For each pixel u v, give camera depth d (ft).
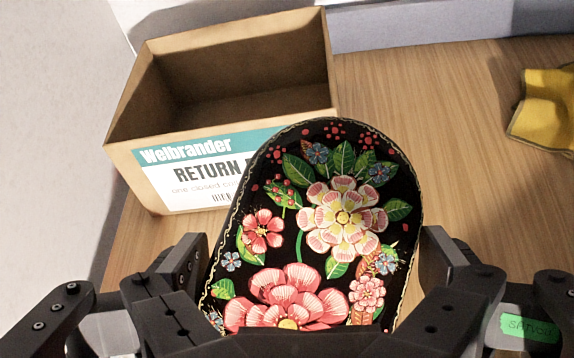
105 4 1.732
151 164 1.272
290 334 0.304
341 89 1.680
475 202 1.253
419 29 1.701
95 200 1.592
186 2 1.754
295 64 1.632
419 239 0.509
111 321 0.370
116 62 1.809
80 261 1.461
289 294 0.448
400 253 0.460
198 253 0.489
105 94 1.712
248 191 0.486
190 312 0.300
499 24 1.643
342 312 0.441
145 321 0.289
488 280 0.347
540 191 1.223
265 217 0.474
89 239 1.529
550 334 0.329
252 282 0.453
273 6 1.758
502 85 1.524
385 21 1.686
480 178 1.300
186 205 1.422
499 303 0.343
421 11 1.637
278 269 0.456
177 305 0.310
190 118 1.735
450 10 1.621
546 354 0.335
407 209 0.474
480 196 1.262
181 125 1.721
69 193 1.441
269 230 0.469
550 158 1.285
